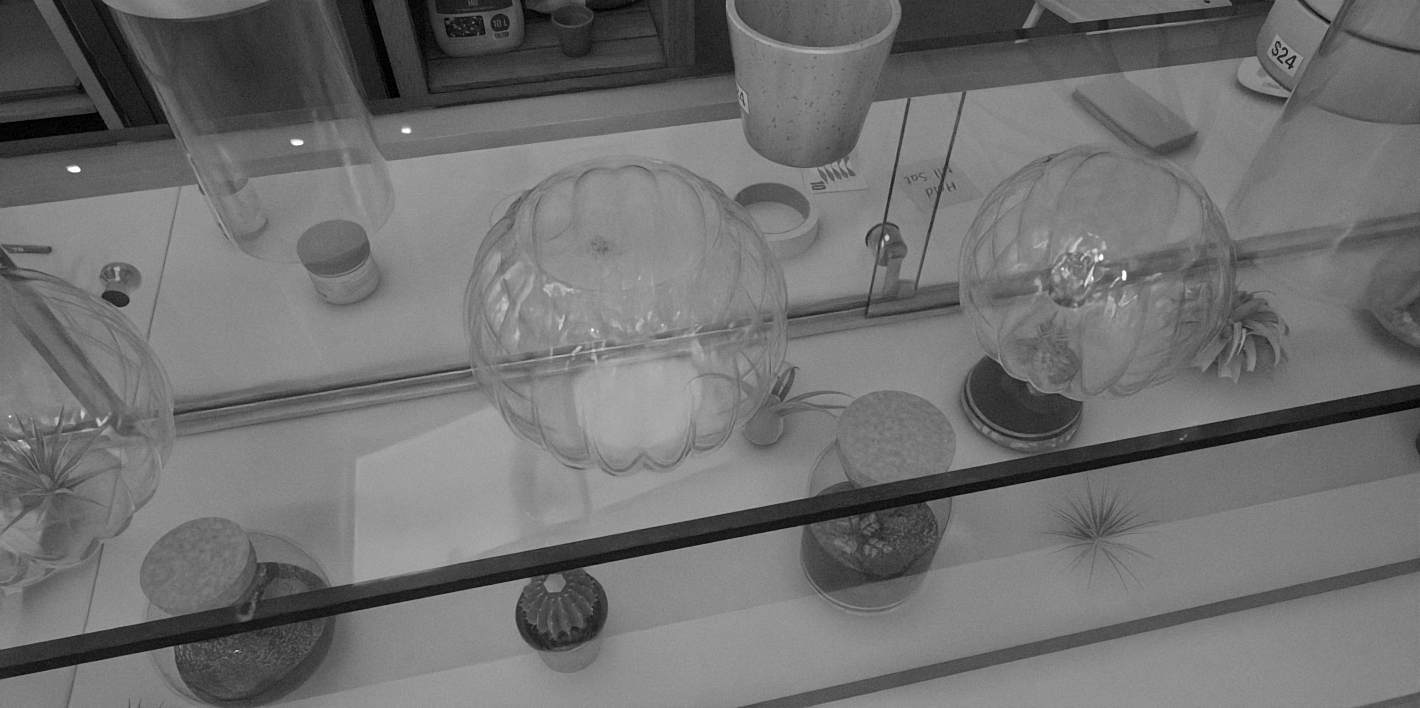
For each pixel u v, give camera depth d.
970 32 2.876
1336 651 0.667
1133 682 0.650
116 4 0.403
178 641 0.387
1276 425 0.458
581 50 2.453
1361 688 0.650
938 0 2.997
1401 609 0.688
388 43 2.247
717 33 2.851
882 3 0.550
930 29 2.884
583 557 0.407
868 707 0.637
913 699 0.641
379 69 2.272
